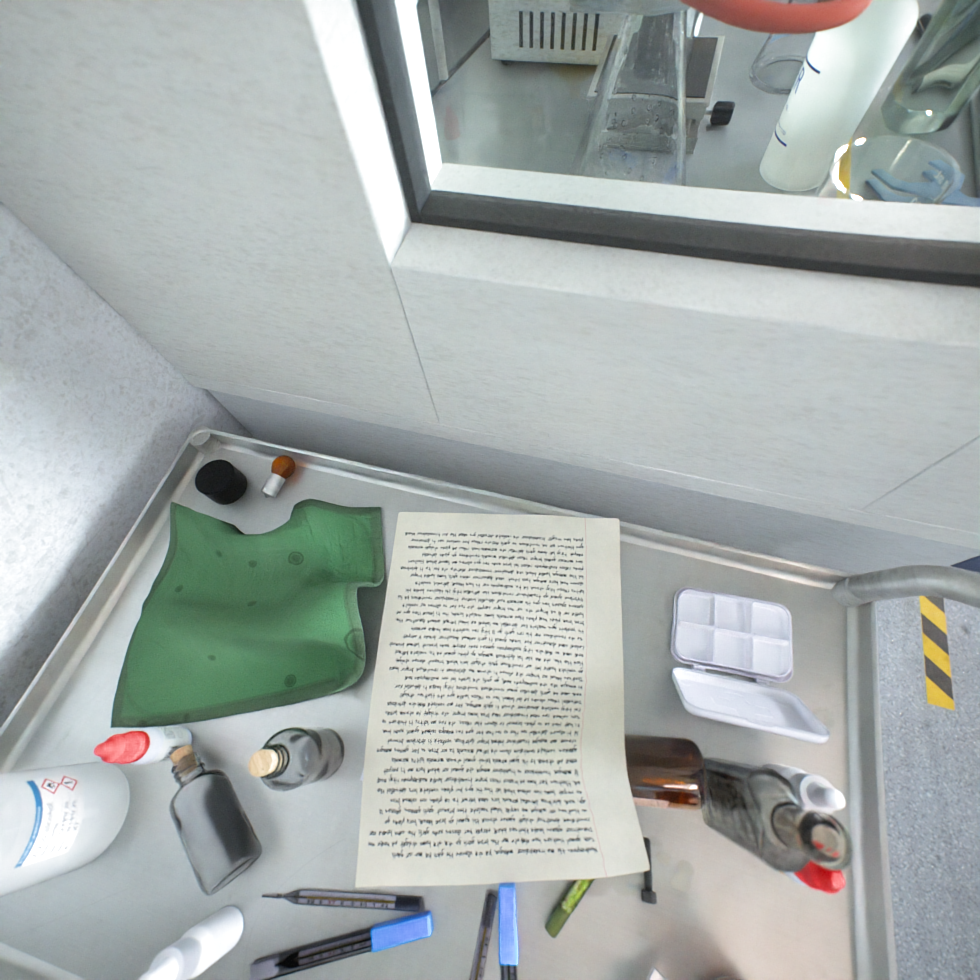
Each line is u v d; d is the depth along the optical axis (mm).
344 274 335
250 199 300
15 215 382
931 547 441
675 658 405
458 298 326
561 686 400
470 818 373
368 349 407
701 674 395
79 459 464
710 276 291
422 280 321
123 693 428
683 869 351
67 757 416
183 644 418
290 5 206
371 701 414
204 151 279
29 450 424
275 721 414
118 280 417
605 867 341
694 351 311
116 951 360
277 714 416
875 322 268
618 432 415
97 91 266
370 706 412
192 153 283
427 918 343
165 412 542
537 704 392
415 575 457
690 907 343
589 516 445
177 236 348
